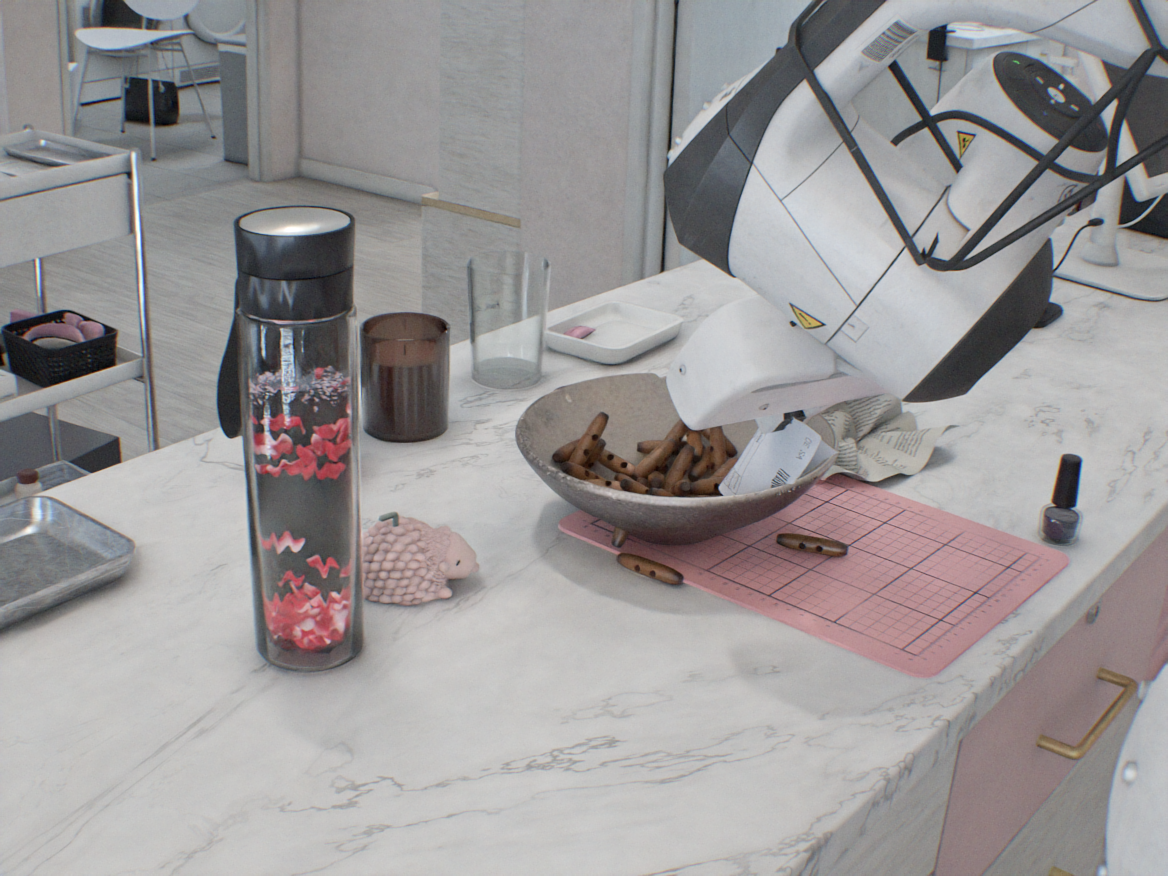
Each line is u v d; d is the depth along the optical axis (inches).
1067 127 26.55
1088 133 26.80
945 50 150.73
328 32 218.16
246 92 231.25
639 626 36.91
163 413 140.69
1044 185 26.54
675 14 139.63
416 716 32.92
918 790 35.76
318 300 30.84
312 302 30.79
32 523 40.29
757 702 33.91
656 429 44.03
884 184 26.14
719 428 42.40
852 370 33.42
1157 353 57.79
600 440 41.53
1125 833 10.57
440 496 43.31
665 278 63.85
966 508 43.79
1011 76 26.82
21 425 128.13
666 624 37.04
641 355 54.86
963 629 37.01
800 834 29.46
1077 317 61.57
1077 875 54.42
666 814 29.98
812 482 38.25
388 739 32.06
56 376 98.41
